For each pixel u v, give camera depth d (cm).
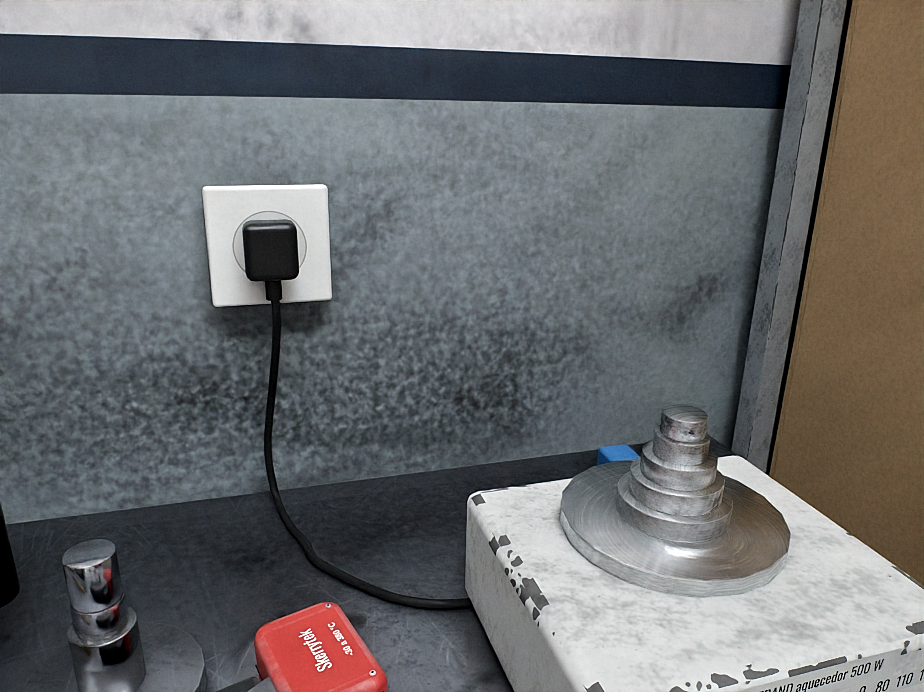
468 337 58.3
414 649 40.7
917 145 49.2
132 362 51.2
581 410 63.9
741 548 36.2
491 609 39.7
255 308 52.5
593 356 62.4
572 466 61.9
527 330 59.7
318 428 56.9
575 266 59.1
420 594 45.3
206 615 43.0
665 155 58.2
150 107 46.3
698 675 29.3
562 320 60.4
